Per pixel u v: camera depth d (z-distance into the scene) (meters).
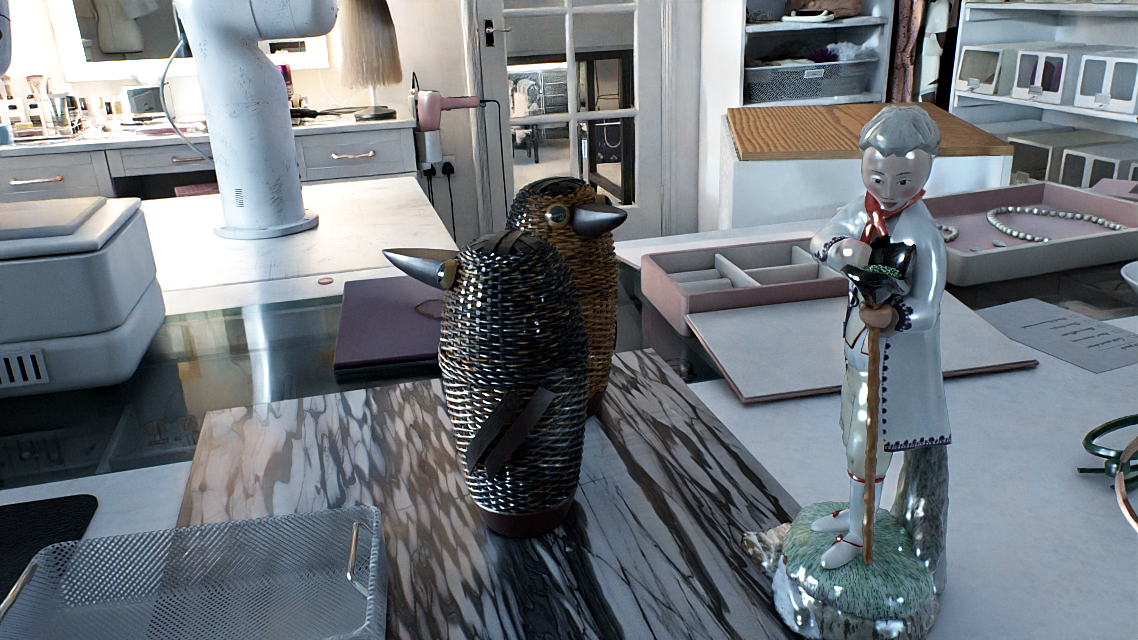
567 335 0.405
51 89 3.130
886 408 0.347
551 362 0.399
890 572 0.360
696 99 3.800
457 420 0.420
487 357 0.394
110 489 0.509
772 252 0.795
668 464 0.505
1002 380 0.595
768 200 2.141
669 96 3.748
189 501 0.489
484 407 0.406
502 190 3.718
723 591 0.400
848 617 0.359
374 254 0.971
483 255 0.396
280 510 0.476
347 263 0.943
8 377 0.603
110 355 0.618
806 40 3.743
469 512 0.467
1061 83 2.913
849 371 0.362
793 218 2.150
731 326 0.652
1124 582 0.400
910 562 0.366
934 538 0.371
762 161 2.110
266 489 0.497
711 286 0.743
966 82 3.320
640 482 0.488
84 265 0.593
